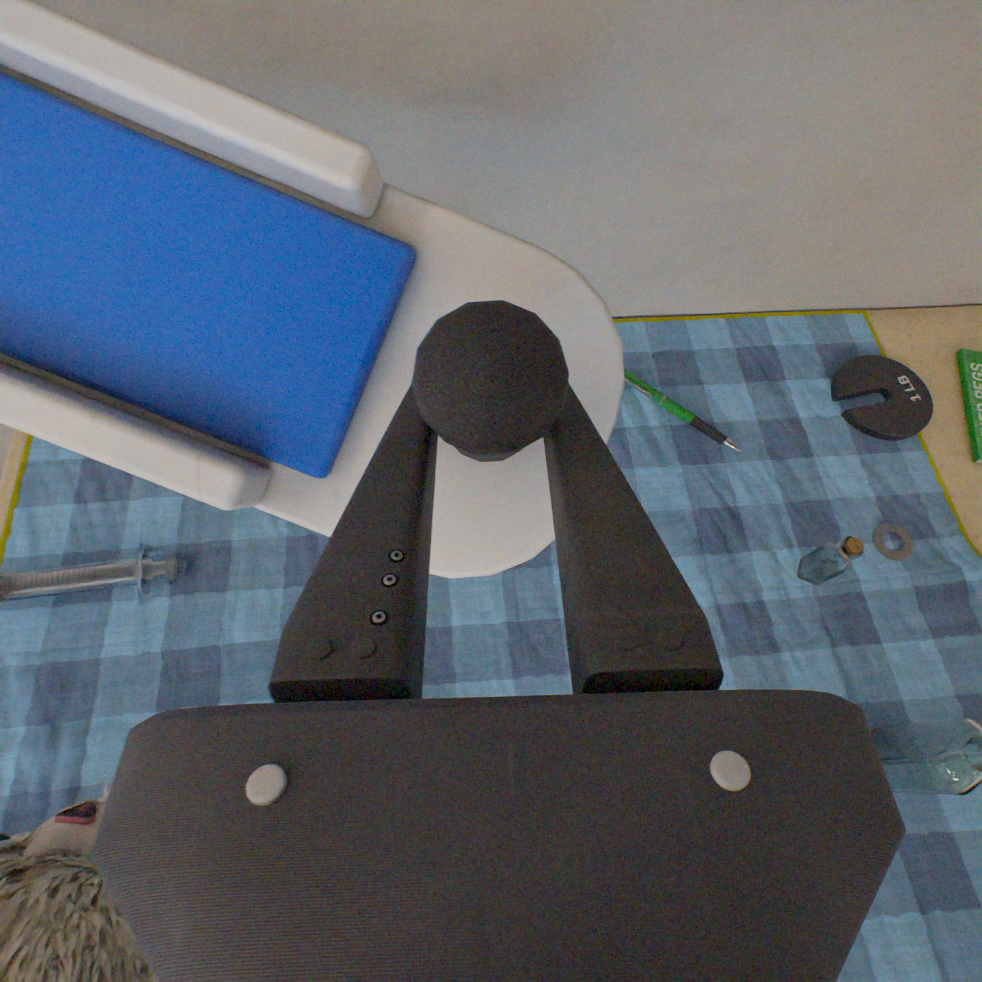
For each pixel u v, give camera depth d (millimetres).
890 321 623
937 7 377
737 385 576
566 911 80
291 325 216
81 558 471
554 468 155
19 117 210
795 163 464
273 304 215
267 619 453
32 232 212
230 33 350
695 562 499
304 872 83
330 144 195
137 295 214
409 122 406
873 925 401
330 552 130
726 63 392
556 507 152
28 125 211
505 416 125
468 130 415
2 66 219
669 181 468
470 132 416
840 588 497
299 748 95
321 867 83
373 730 97
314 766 93
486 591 479
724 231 518
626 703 99
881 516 527
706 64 391
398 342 226
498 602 475
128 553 475
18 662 437
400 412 167
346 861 84
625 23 365
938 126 450
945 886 413
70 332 214
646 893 81
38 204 212
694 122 426
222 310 215
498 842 85
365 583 124
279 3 339
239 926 79
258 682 441
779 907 80
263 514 495
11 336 214
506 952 77
